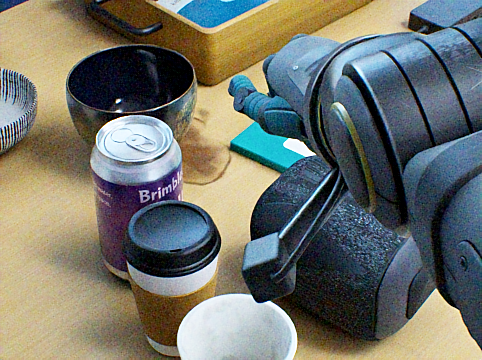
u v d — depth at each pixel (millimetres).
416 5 1077
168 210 653
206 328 620
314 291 675
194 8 985
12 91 906
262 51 977
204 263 626
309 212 404
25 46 1013
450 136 304
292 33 998
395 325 670
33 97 876
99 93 869
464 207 270
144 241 627
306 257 662
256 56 975
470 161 274
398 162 304
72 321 716
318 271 659
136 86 880
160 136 693
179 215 648
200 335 618
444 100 305
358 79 320
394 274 639
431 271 299
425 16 1019
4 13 1067
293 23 989
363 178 319
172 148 687
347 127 320
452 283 288
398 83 309
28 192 830
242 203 818
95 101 867
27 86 888
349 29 1037
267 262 382
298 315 719
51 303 730
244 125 904
